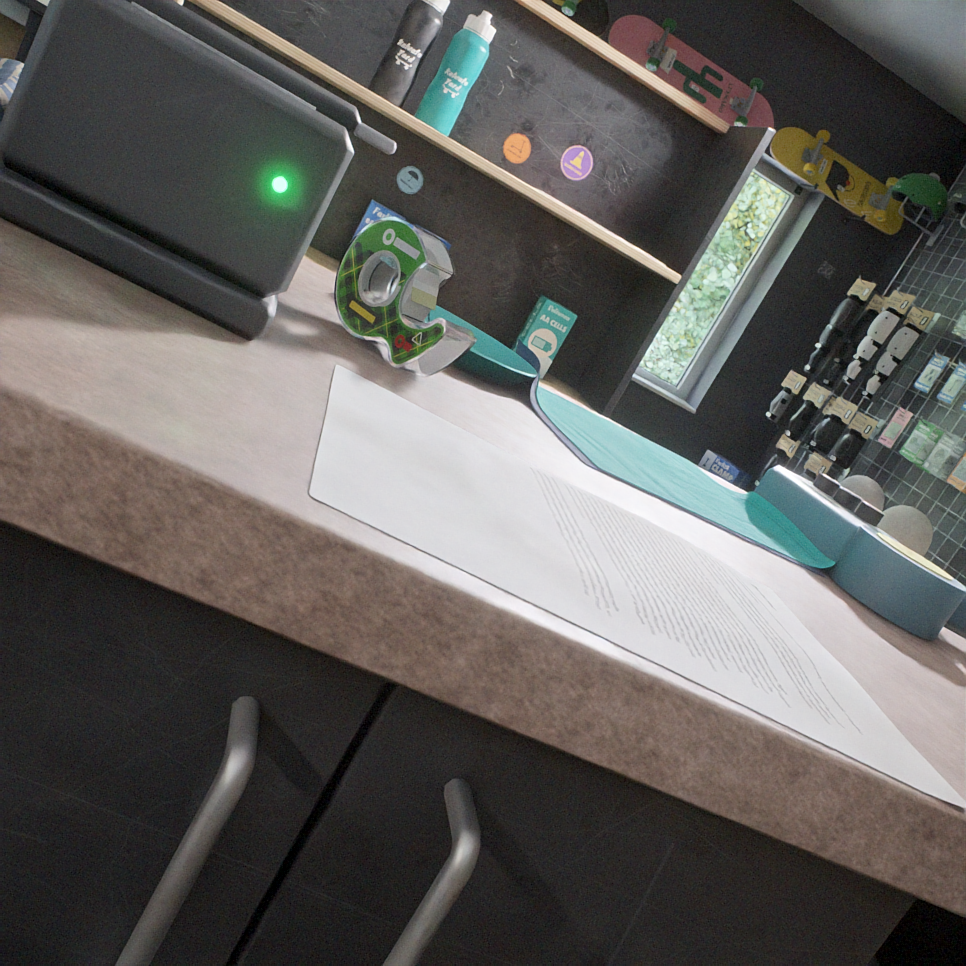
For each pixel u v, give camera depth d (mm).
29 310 360
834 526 779
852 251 4594
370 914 396
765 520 823
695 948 427
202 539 314
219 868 379
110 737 355
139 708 353
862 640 613
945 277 4186
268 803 373
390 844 387
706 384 4742
